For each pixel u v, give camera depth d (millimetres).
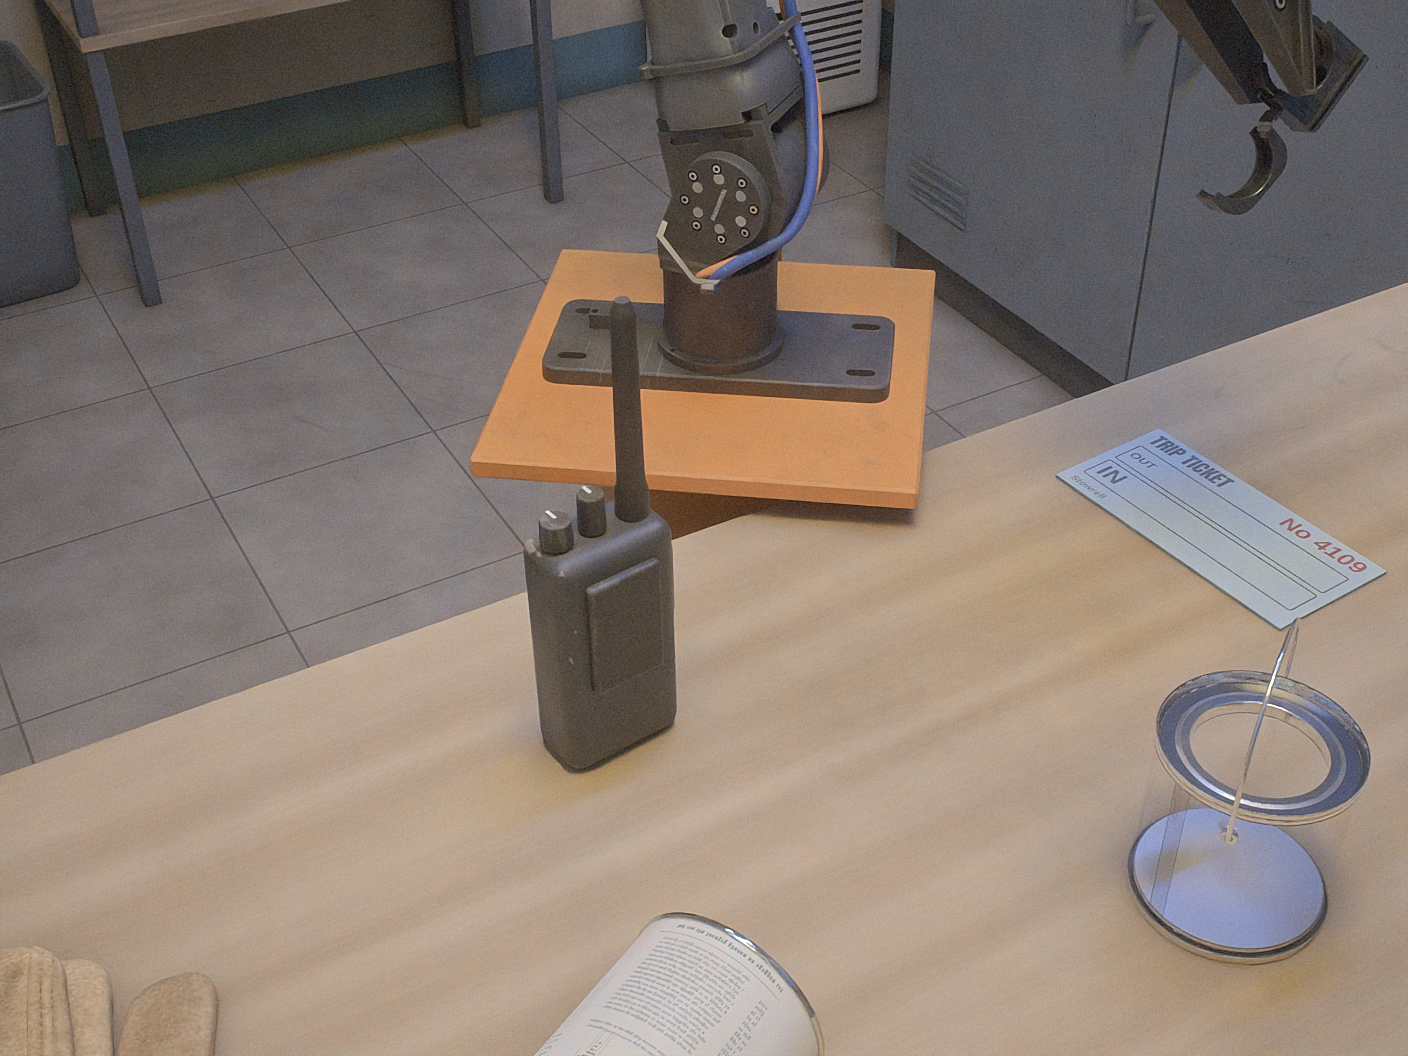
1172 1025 623
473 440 2273
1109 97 2050
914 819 705
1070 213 2183
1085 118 2101
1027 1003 632
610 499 962
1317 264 1841
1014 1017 627
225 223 2779
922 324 973
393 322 2521
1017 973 643
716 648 791
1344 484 887
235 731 751
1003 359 2418
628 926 663
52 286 2590
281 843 699
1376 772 723
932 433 2273
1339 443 917
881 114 3086
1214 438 922
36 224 2522
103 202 2800
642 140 3011
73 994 620
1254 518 862
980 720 751
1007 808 709
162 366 2431
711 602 818
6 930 665
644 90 3185
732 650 790
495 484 2193
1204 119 1923
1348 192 1773
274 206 2825
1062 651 787
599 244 2706
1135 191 2061
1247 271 1937
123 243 2728
